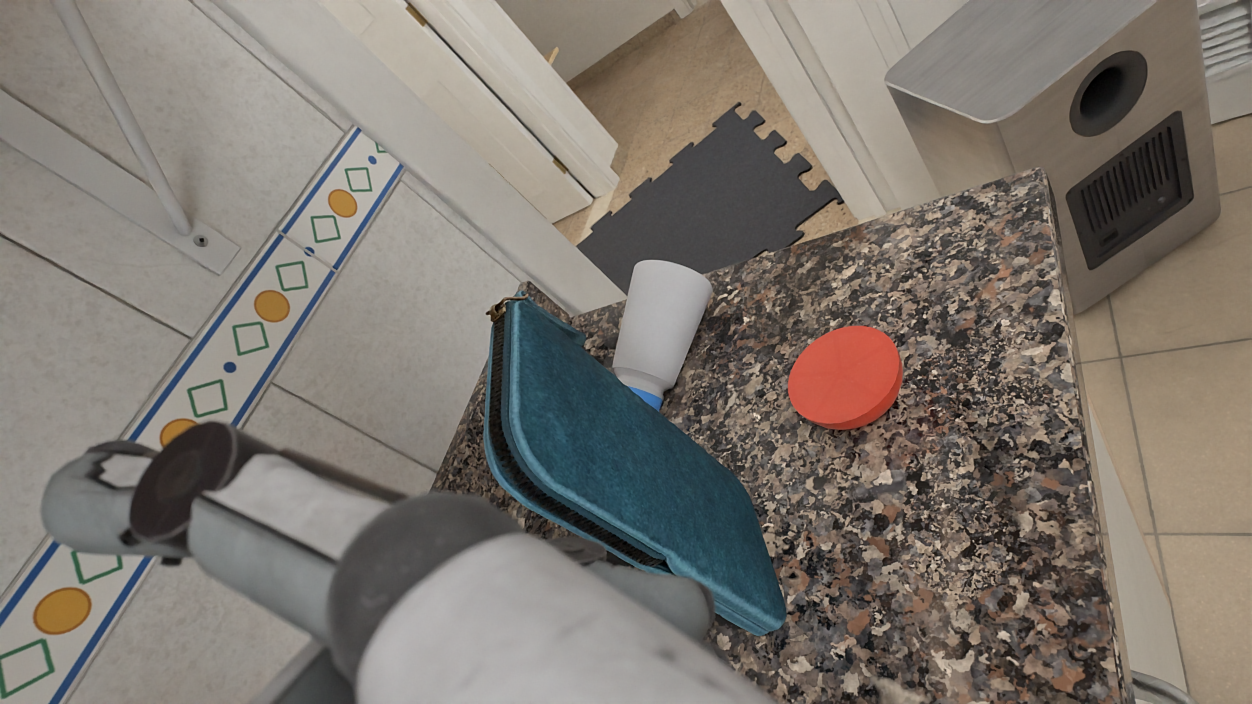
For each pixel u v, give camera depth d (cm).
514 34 258.8
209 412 38.2
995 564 26.5
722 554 28.2
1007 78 94.3
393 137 50.7
